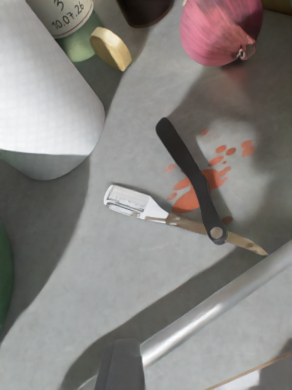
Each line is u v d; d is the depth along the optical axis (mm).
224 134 284
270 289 218
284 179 245
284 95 276
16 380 266
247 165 263
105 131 347
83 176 332
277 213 237
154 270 257
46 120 289
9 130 279
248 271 202
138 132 327
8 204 361
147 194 291
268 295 217
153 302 247
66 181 339
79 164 342
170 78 341
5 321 296
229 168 268
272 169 253
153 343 202
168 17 386
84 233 301
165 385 219
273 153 258
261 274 197
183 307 236
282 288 215
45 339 271
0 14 230
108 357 97
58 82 286
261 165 258
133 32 401
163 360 226
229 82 306
